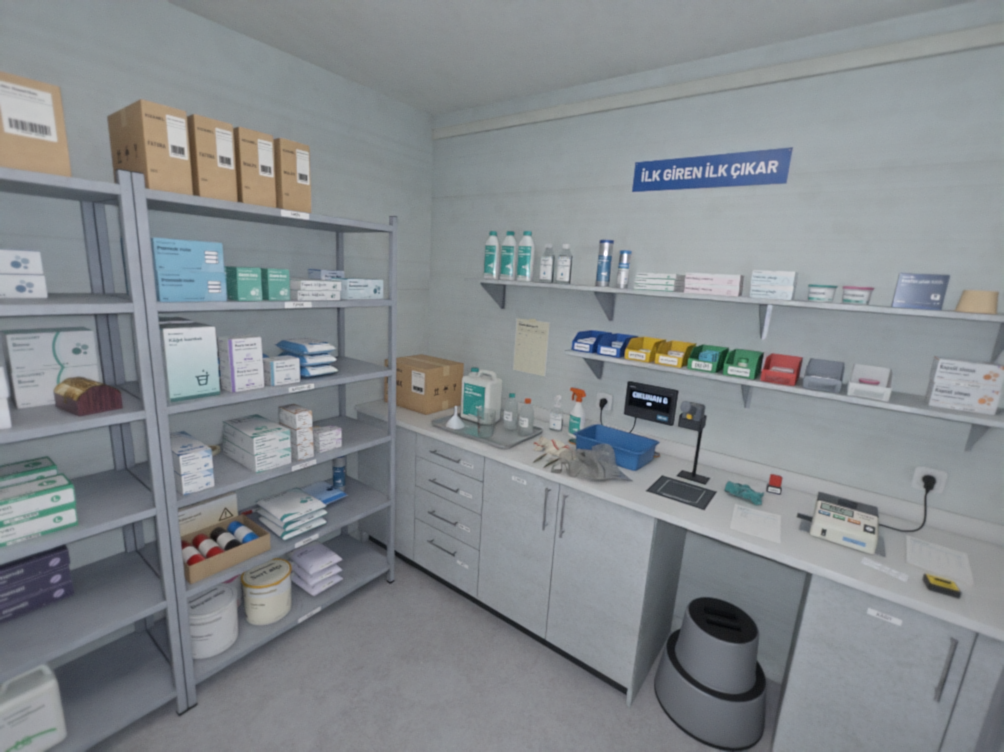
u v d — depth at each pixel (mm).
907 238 1589
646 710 1864
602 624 1871
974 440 1493
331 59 2096
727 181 1890
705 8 1542
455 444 2209
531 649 2133
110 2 1578
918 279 1464
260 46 1969
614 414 2337
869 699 1351
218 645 1856
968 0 1421
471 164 2660
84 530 1401
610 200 2198
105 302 1377
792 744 1496
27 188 1315
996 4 1398
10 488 1347
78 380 1452
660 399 2119
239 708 1772
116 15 1596
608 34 1742
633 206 2136
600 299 2144
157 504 1544
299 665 1976
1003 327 1452
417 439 2400
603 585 1843
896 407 1460
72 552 1757
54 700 1457
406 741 1686
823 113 1679
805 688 1450
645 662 1958
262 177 1688
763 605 2034
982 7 1416
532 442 2238
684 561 2222
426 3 1609
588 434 2227
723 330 1979
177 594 1645
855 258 1680
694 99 1924
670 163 2011
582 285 2194
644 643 1881
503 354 2709
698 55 1861
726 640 1725
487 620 2295
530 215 2471
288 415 1967
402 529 2582
